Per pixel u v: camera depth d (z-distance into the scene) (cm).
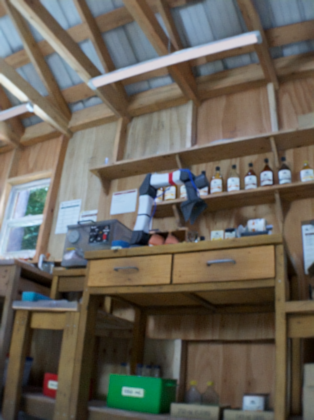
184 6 272.9
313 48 266.6
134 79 319.8
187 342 223.7
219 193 222.9
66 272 226.6
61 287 227.0
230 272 154.5
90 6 289.9
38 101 309.8
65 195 321.2
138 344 217.6
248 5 206.3
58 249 299.7
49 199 315.9
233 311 205.7
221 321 210.1
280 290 144.1
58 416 161.6
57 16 301.7
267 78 260.9
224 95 290.3
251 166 233.8
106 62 303.6
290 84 267.4
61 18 302.2
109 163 299.2
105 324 219.7
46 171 331.9
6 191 351.9
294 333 138.3
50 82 332.5
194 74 307.4
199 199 185.5
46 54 323.8
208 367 211.7
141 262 175.1
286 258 156.8
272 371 195.2
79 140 342.9
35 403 179.9
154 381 167.7
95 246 227.5
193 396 207.9
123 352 238.9
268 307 198.0
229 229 190.1
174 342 227.2
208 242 163.2
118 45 307.1
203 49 237.6
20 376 182.1
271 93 261.0
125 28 297.5
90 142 335.0
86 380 170.0
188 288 161.7
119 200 278.9
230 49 282.1
